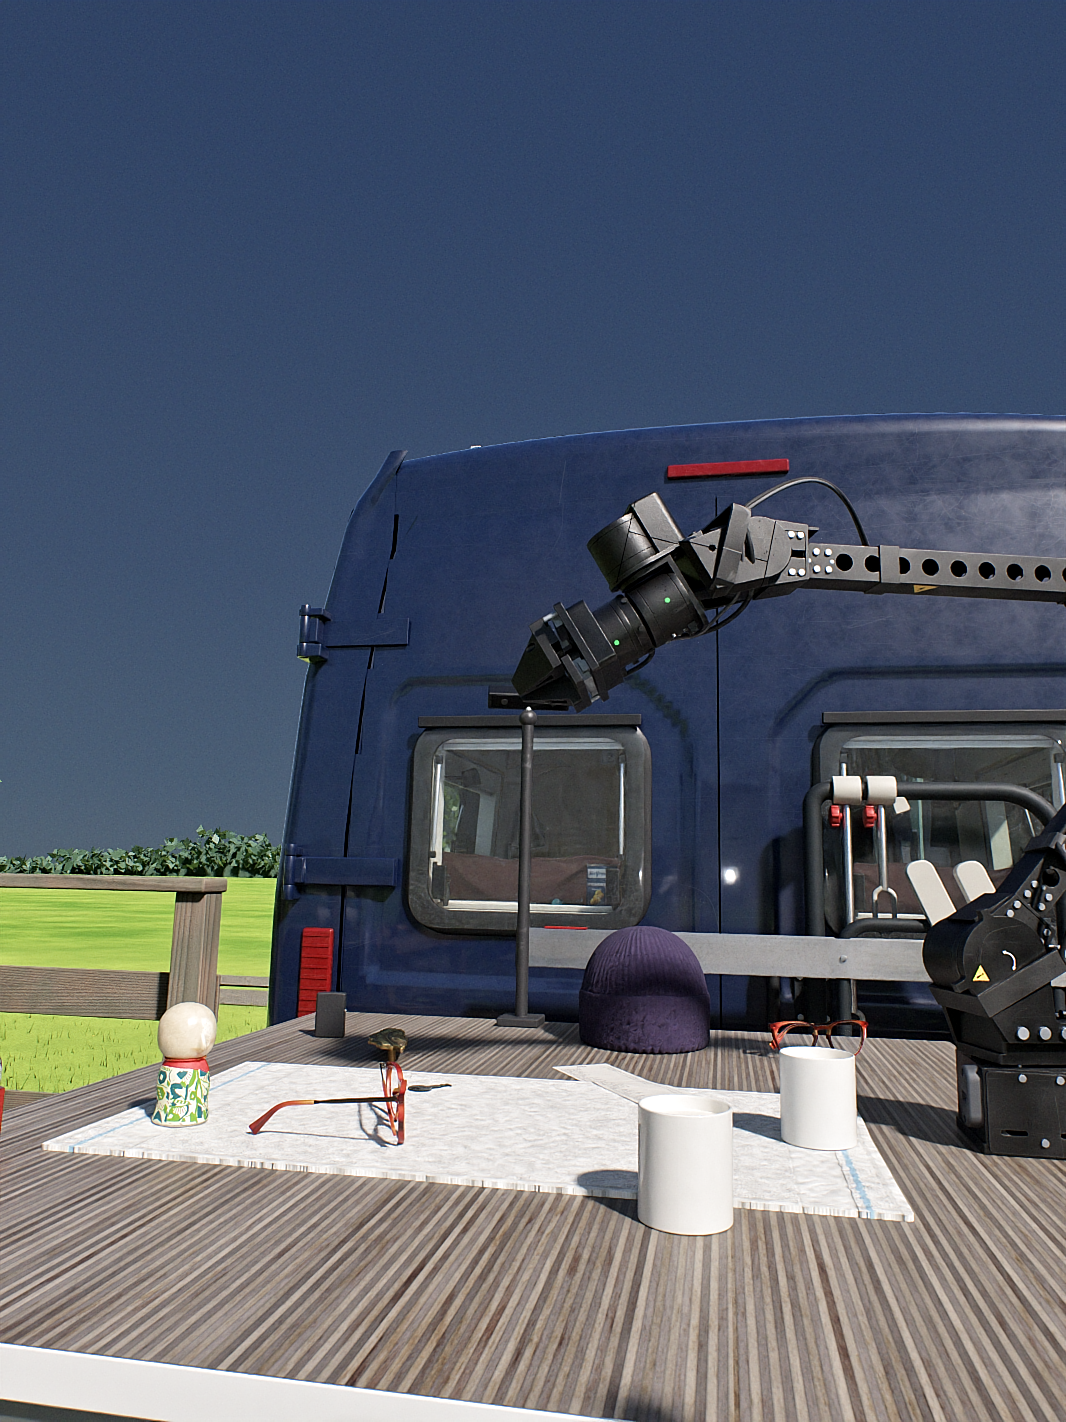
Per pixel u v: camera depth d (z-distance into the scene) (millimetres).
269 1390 408
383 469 2254
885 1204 632
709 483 2106
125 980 2068
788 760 1945
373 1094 917
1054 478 1967
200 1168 691
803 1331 459
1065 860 811
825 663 1960
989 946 793
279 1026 1339
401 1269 522
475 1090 944
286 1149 728
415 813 2061
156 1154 712
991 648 1909
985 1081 779
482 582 2147
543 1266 530
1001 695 1896
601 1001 1220
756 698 1971
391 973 2034
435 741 2078
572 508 2147
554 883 2401
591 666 794
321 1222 589
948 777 3392
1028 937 798
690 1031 1201
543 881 2401
